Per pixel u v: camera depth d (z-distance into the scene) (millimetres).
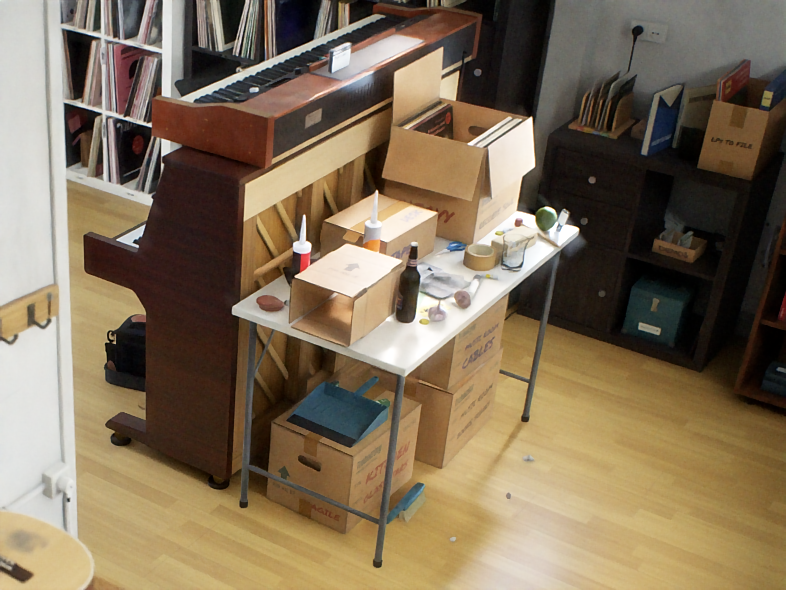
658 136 4882
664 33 5009
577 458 4613
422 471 4529
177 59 5906
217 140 3886
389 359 3669
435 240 4317
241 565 4088
